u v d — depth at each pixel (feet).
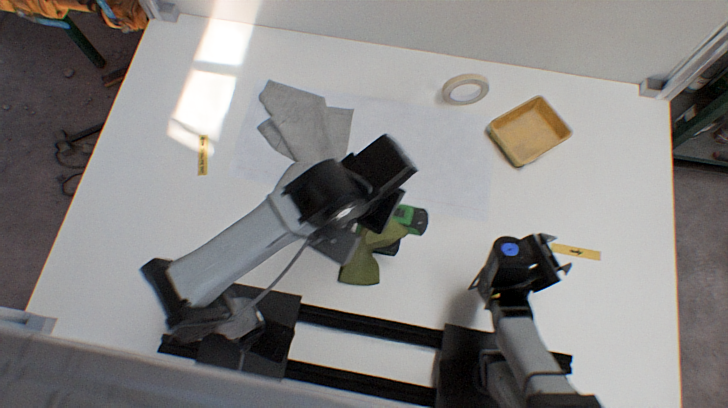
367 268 3.424
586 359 3.278
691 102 6.254
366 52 4.154
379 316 3.376
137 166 3.774
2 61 7.240
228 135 3.871
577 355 3.287
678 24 3.376
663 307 3.401
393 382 3.101
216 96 3.998
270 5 3.986
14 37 7.394
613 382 3.227
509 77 4.068
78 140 6.779
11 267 6.145
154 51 4.154
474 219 3.626
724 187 6.548
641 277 3.475
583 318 3.373
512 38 3.816
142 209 3.650
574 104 3.977
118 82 7.115
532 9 3.498
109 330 3.339
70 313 3.379
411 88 4.028
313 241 1.890
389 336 3.200
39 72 7.173
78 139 6.711
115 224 3.608
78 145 6.621
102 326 3.349
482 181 3.734
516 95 4.006
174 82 4.045
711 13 3.238
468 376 3.063
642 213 3.646
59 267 3.493
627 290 3.442
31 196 6.484
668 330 3.346
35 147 6.740
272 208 1.741
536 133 3.870
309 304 3.276
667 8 3.267
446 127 3.899
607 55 3.795
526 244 2.809
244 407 0.794
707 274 6.130
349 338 3.323
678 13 3.288
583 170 3.769
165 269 1.774
